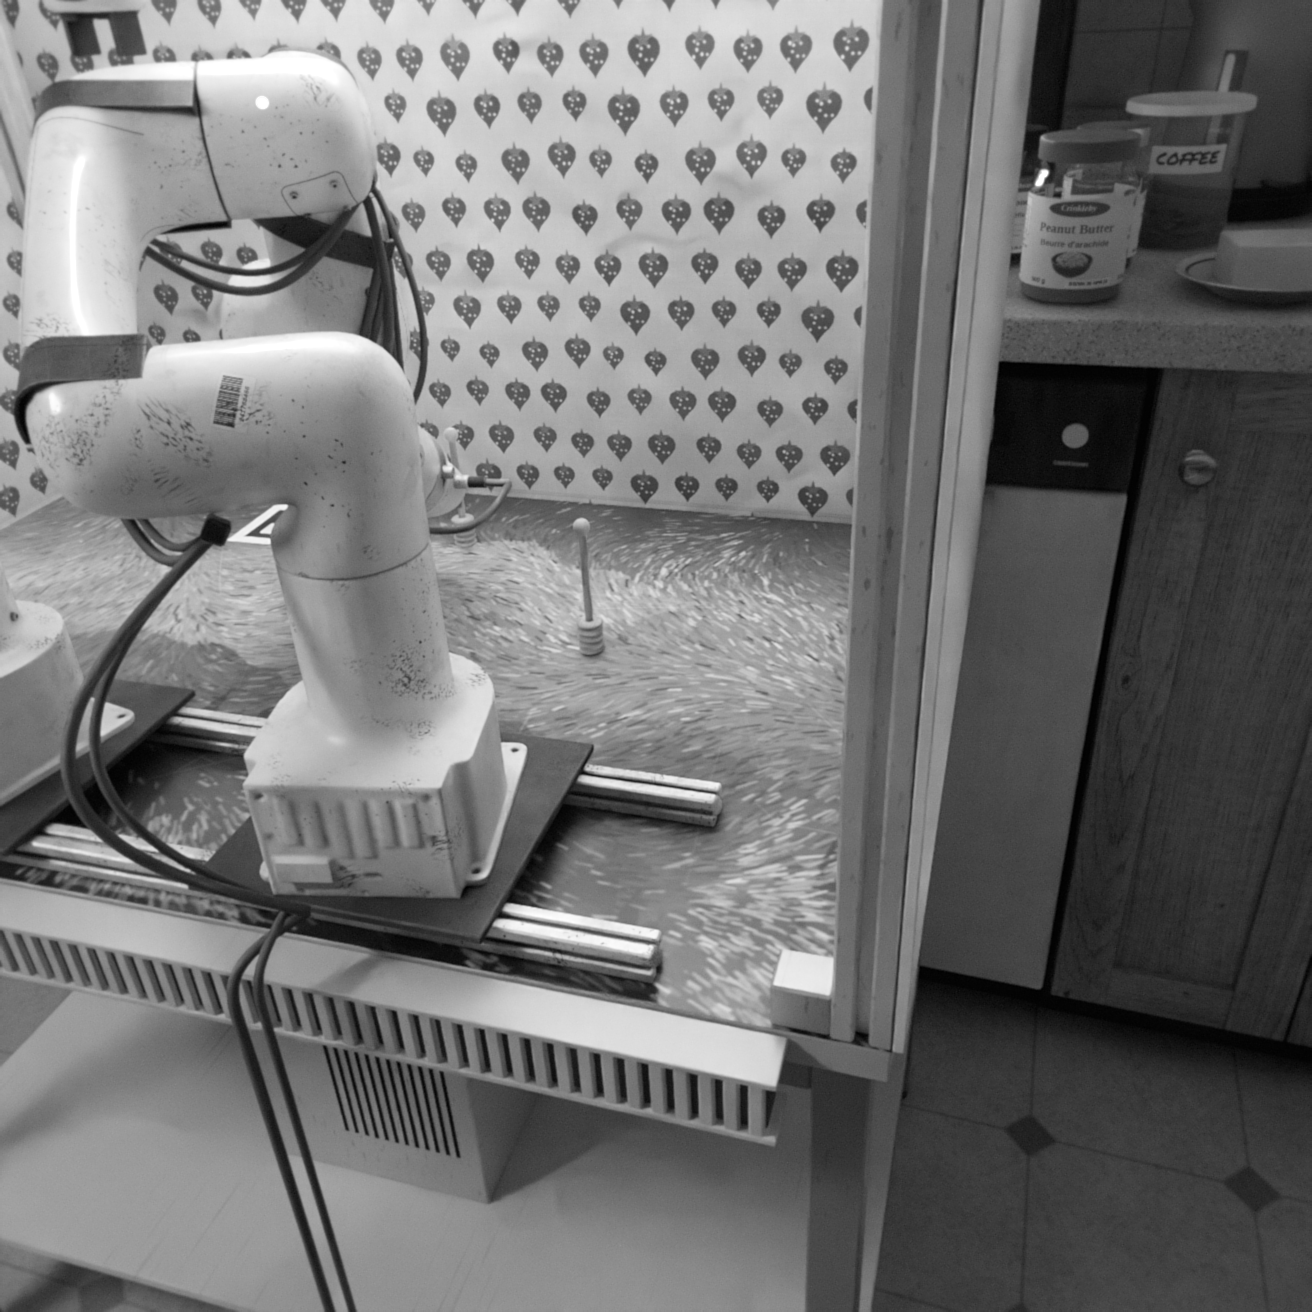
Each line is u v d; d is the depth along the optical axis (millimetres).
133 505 543
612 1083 585
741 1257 1002
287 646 927
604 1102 594
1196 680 1148
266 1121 635
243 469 539
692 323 1026
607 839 705
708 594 971
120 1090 1184
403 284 1087
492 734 656
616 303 1037
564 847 700
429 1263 1011
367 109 652
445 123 1001
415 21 966
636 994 598
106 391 522
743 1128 577
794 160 935
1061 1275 1210
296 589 586
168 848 569
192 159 622
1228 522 1063
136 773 787
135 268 619
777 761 765
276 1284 1002
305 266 736
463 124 997
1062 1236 1245
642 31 920
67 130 595
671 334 1037
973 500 677
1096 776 1227
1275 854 1209
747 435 1064
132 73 619
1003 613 1165
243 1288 1001
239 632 951
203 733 798
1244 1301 1182
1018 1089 1404
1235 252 985
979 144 353
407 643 606
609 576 1008
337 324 767
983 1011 1507
